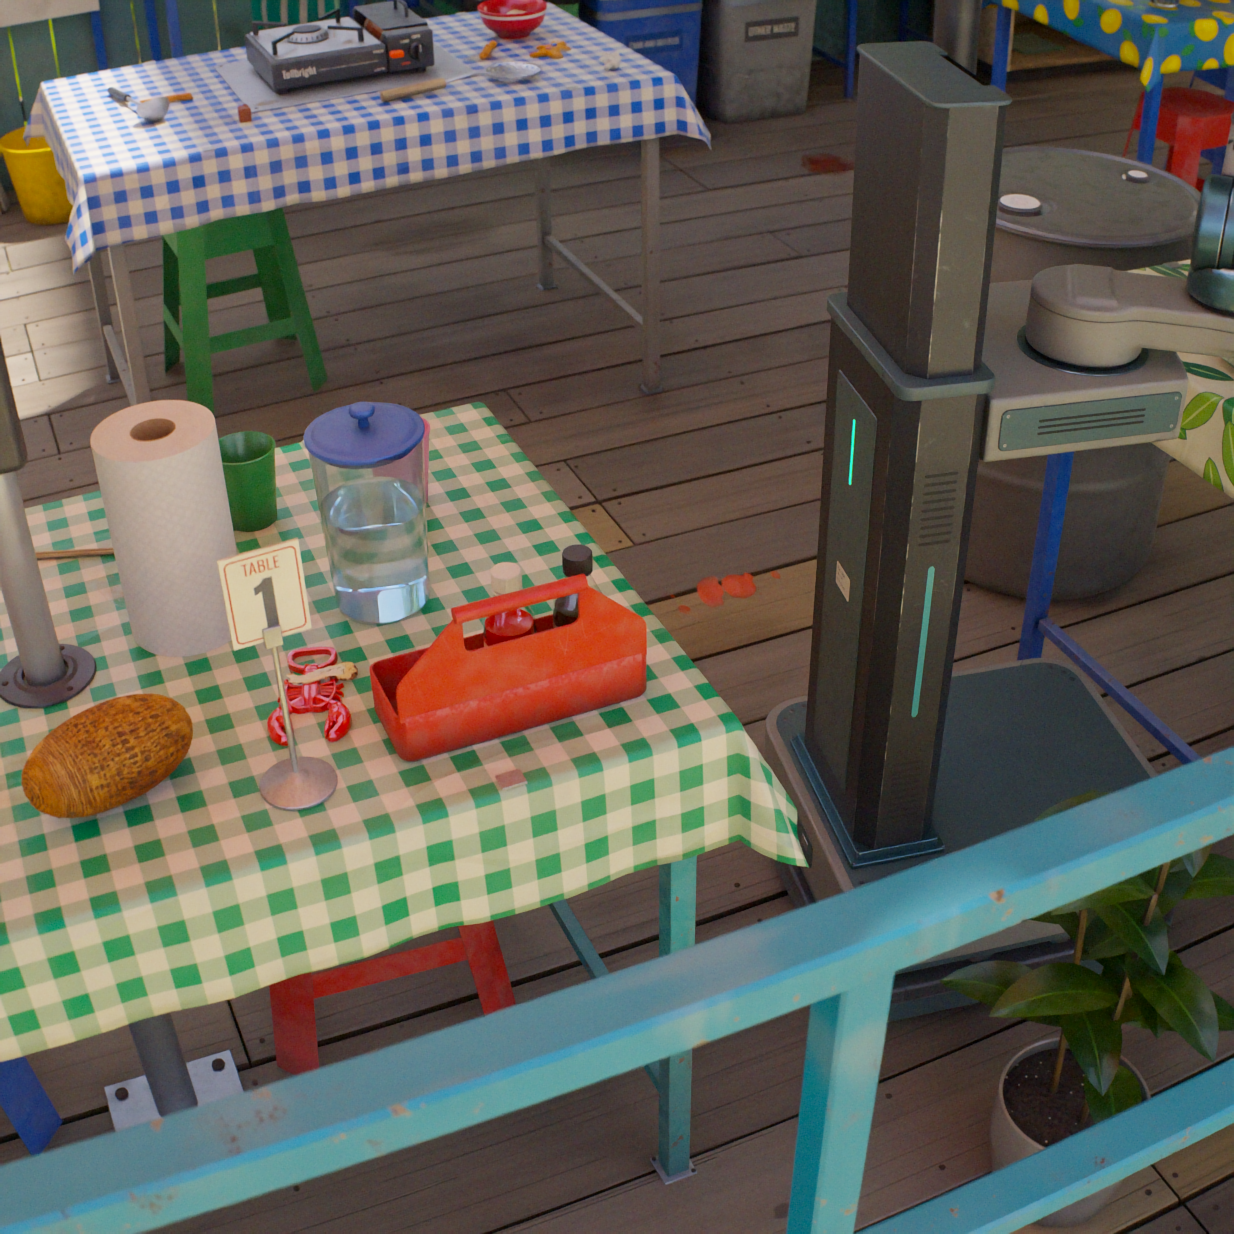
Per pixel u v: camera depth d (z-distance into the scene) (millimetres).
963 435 1717
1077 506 2809
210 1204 866
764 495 3283
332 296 4121
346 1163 894
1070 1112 1836
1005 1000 1688
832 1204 1164
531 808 1470
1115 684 2518
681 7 4876
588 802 1495
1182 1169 1943
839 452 1891
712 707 1547
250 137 2953
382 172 3059
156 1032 1890
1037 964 2111
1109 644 2857
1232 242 1668
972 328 1658
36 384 3759
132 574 1571
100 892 1347
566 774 1473
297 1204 1931
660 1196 1940
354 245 4399
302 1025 2043
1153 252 2562
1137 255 2554
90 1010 1371
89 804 1383
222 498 1573
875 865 2059
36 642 1547
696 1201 1933
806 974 975
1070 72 5726
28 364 3854
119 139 2982
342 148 3000
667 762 1513
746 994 961
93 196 2845
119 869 1370
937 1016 2172
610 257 4292
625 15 4815
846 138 5093
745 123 5217
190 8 4807
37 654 1555
